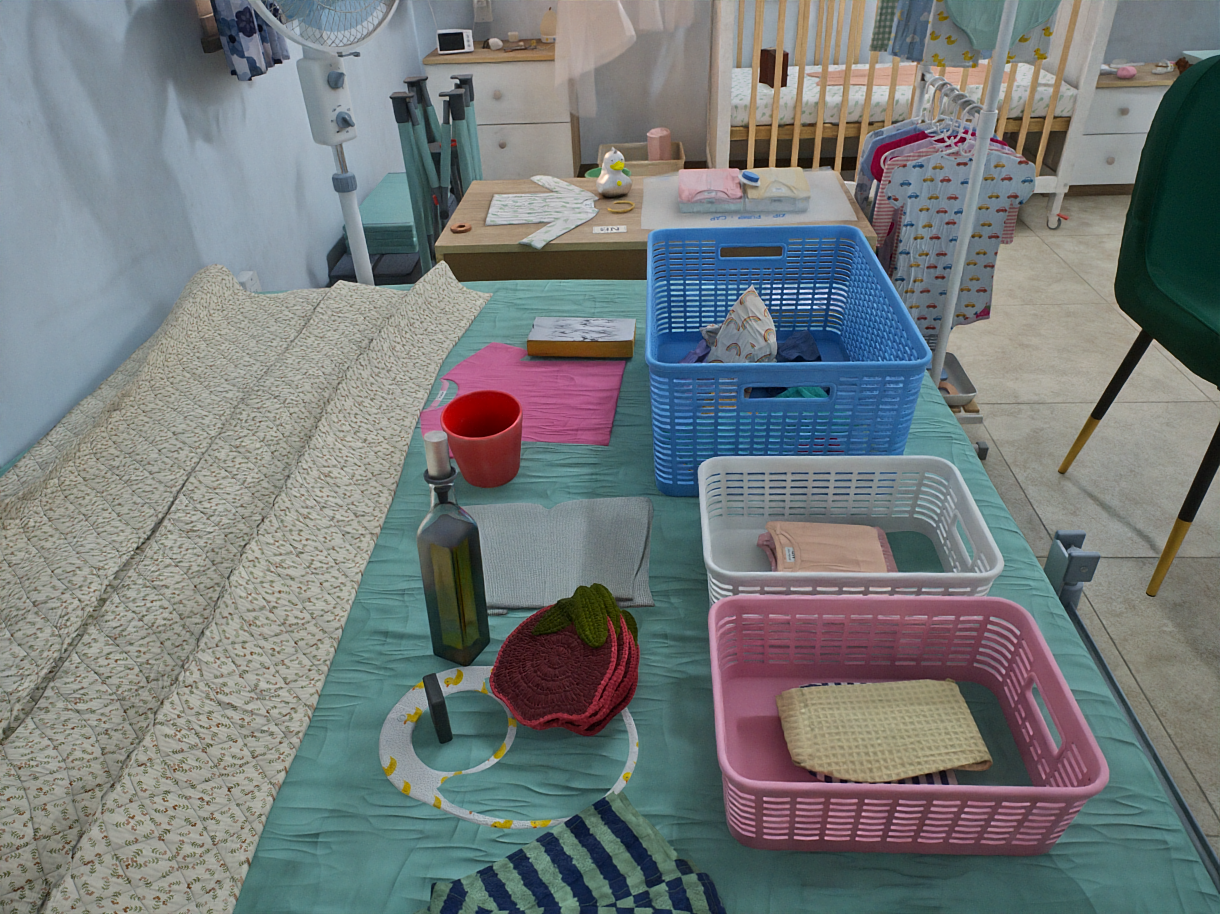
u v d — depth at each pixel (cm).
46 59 140.5
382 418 124.9
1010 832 65.5
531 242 172.3
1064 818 64.1
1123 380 173.3
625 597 92.7
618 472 113.8
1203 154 151.1
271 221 221.9
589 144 377.0
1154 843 67.8
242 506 109.3
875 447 102.6
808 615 85.1
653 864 66.4
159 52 172.4
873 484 98.4
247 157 209.1
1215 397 217.3
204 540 103.6
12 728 81.9
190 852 69.3
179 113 179.5
